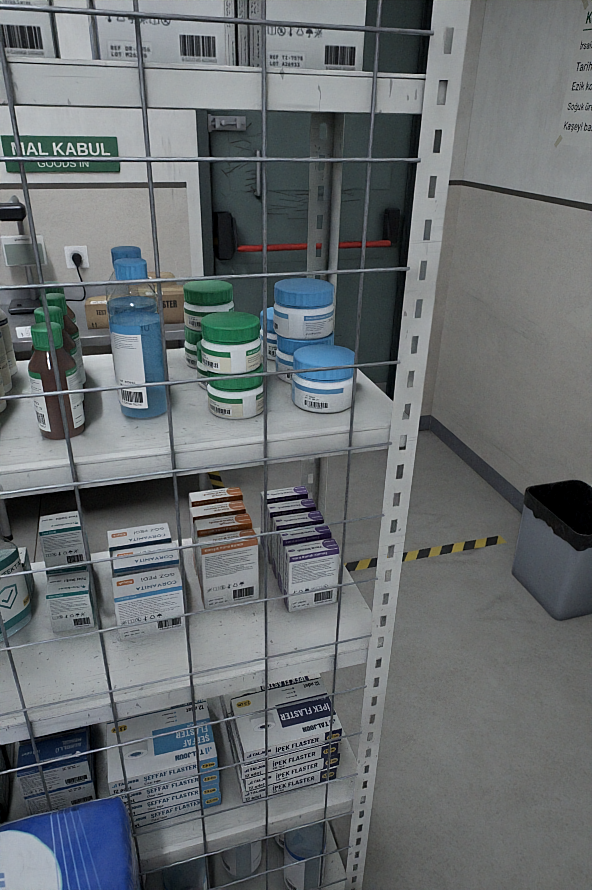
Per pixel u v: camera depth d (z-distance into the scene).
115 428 0.705
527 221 2.417
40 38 0.548
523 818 1.510
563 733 1.722
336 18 0.633
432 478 2.925
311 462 3.037
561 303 2.291
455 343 3.027
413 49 2.564
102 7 0.552
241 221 2.675
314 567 0.924
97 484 0.654
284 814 1.030
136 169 2.408
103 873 0.720
